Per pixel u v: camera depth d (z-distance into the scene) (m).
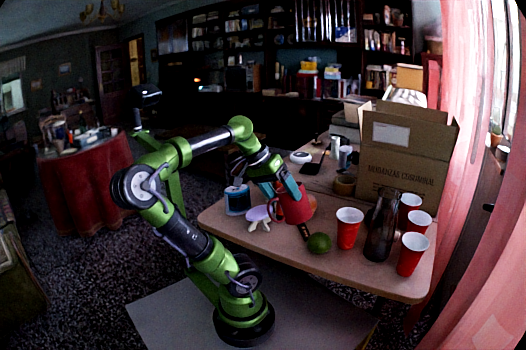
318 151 1.504
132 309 0.718
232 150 2.527
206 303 0.765
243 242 0.830
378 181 0.941
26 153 3.119
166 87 4.880
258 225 0.900
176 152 0.483
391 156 0.879
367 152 0.926
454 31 1.105
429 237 0.761
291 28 3.169
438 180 0.803
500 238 0.380
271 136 3.774
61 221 1.878
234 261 0.549
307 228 0.871
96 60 5.255
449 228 0.849
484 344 0.209
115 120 6.136
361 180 0.979
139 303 0.745
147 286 1.556
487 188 0.920
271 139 3.835
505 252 0.238
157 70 5.311
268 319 0.659
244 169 0.666
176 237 0.472
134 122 0.812
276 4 3.362
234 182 0.645
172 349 0.600
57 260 1.680
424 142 0.784
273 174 0.665
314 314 0.712
